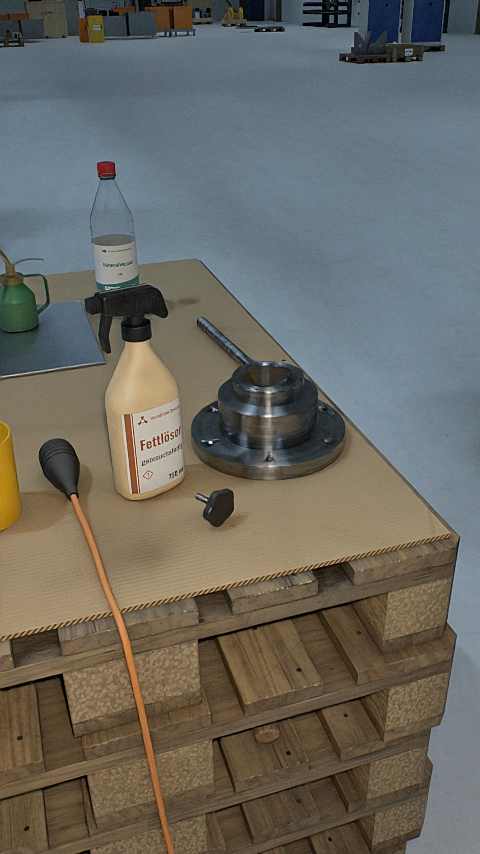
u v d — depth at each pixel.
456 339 3.595
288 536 0.898
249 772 0.957
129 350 0.891
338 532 0.903
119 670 0.808
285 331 3.715
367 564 0.860
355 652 0.937
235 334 1.437
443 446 2.749
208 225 5.463
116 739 0.834
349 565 0.862
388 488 0.981
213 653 0.969
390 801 1.074
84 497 0.975
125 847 0.938
